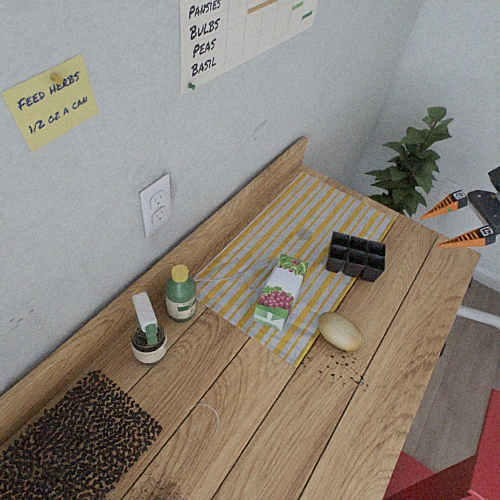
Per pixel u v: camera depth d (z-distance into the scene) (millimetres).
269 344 820
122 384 741
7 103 417
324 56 1031
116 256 712
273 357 803
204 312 854
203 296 878
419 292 946
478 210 903
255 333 833
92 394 725
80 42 451
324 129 1337
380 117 1914
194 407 734
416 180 1629
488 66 1556
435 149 1853
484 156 1751
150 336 634
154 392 737
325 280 939
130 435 630
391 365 818
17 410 646
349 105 1438
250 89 805
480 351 1854
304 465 684
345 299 911
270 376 778
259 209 1071
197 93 669
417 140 1577
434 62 1650
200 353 794
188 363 778
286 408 742
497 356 1847
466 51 1568
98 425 642
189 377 761
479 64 1568
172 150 690
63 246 589
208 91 692
